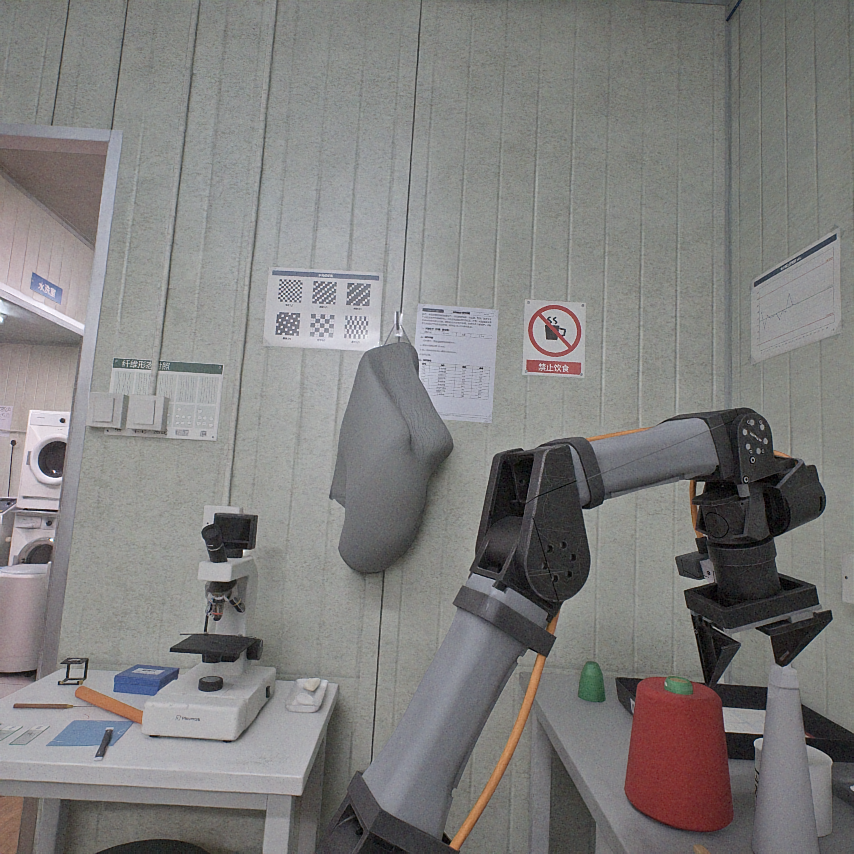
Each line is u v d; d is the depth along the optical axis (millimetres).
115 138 1539
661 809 727
